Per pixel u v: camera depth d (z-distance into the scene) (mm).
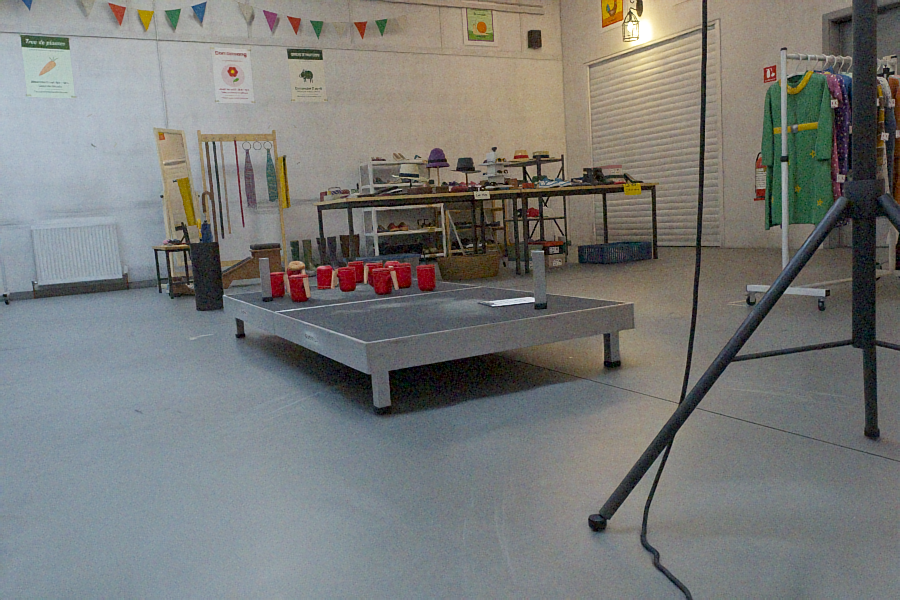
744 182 7719
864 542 1175
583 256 7264
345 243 8592
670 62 8473
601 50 9420
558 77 10128
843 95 3412
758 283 4651
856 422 1777
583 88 9815
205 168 7989
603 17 9288
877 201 1175
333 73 8594
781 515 1293
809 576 1083
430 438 1873
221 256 8140
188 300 6024
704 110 1199
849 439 1661
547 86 10052
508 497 1455
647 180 9008
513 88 9793
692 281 5004
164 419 2239
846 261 5673
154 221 7782
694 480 1480
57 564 1288
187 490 1613
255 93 8183
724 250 7646
